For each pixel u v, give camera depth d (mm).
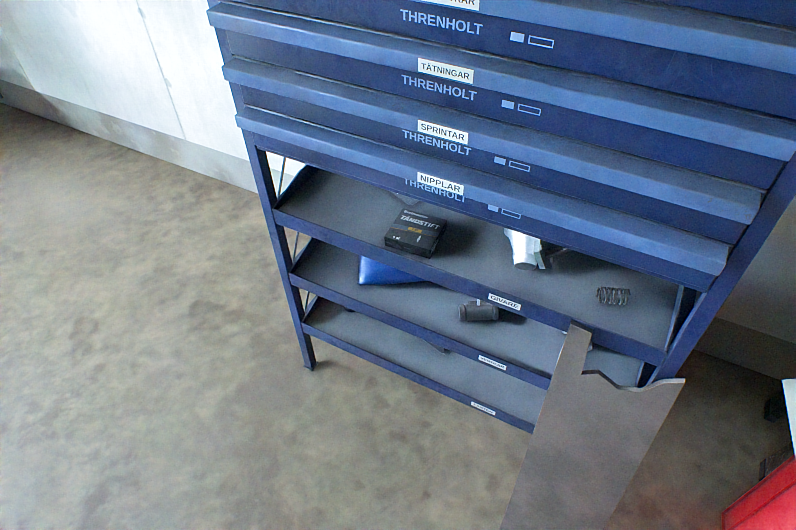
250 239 1973
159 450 1427
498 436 1431
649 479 1340
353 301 1216
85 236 2008
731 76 549
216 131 2004
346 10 717
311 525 1288
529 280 988
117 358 1630
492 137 702
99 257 1930
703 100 582
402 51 681
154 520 1303
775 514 1049
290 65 830
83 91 2262
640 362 1094
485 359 1118
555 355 1111
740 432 1417
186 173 2257
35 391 1557
